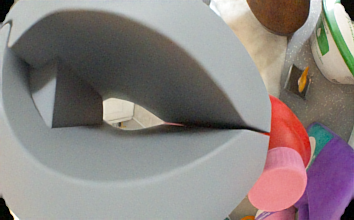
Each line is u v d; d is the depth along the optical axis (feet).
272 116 0.222
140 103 0.247
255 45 0.668
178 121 0.199
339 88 0.251
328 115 0.353
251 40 0.677
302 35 0.400
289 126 0.191
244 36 0.703
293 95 0.552
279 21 0.349
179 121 0.195
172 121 0.230
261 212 0.529
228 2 0.694
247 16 0.640
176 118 0.187
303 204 0.220
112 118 6.484
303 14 0.207
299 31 0.407
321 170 0.180
